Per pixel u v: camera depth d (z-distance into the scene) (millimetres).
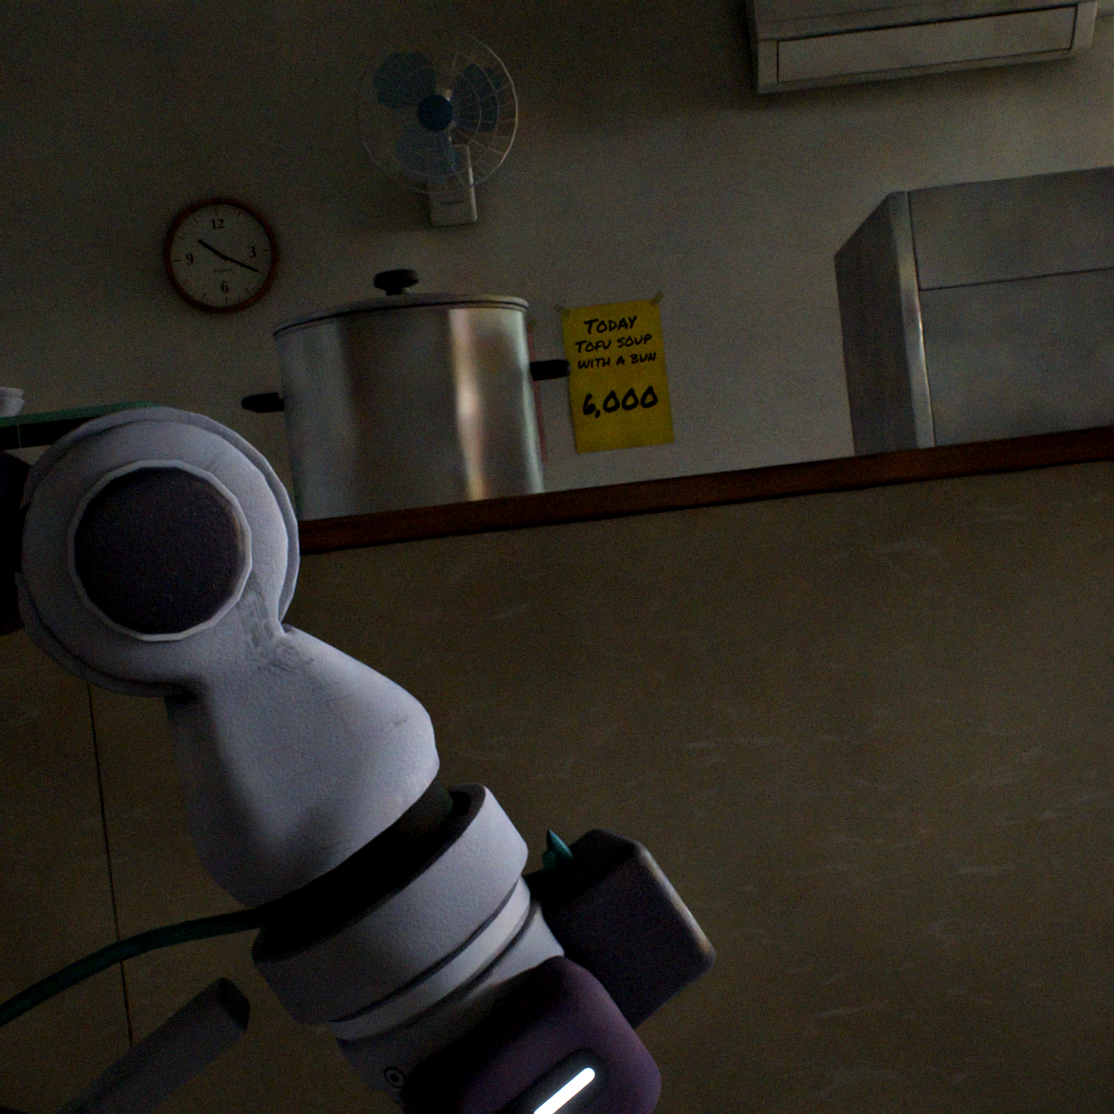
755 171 4682
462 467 1579
